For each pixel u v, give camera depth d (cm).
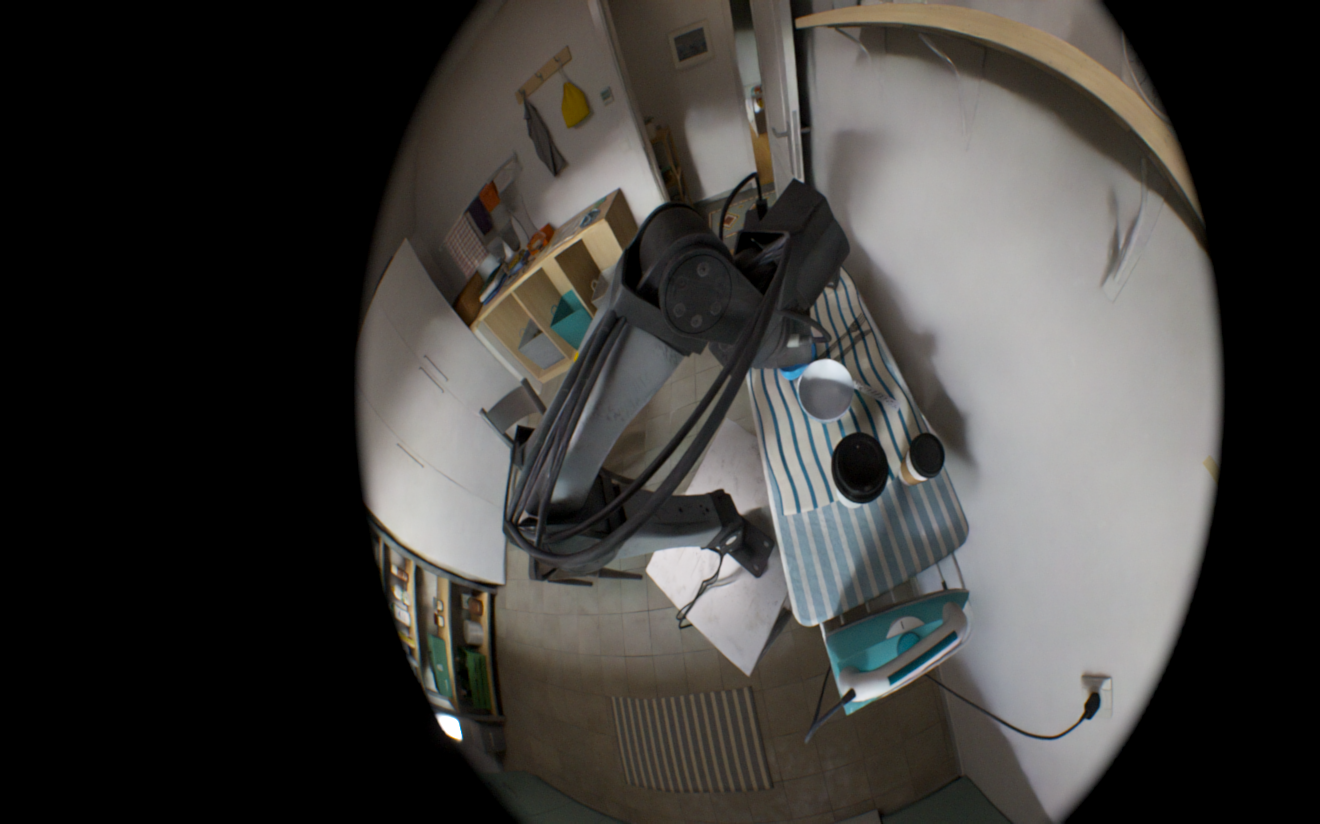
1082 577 23.7
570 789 54.9
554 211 147.0
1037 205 25.5
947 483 46.0
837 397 56.0
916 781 63.8
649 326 13.4
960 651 66.7
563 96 95.3
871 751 75.8
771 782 72.9
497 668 85.0
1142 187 6.6
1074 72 5.9
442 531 71.8
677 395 173.8
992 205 34.0
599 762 71.2
